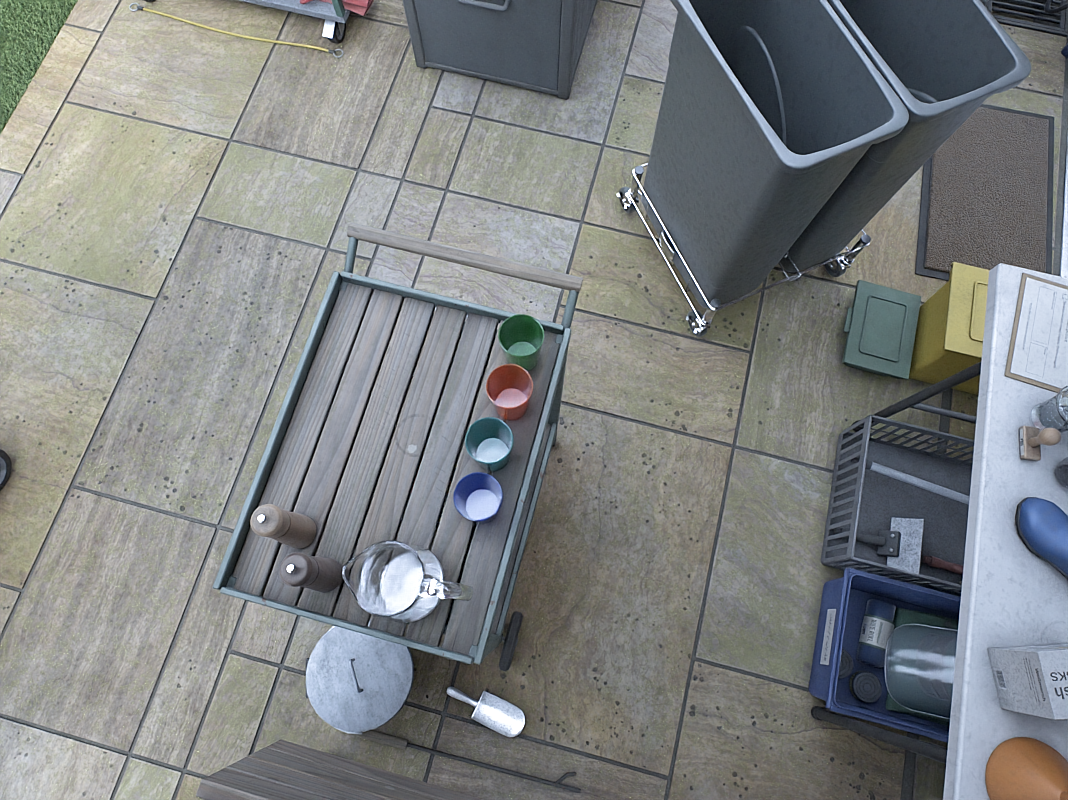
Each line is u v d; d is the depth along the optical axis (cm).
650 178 198.7
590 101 238.7
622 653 187.6
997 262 220.1
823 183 146.3
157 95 238.7
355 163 231.3
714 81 143.4
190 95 238.8
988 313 138.6
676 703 184.1
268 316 215.3
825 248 194.9
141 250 221.7
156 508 198.6
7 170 230.4
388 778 144.3
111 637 188.1
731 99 140.3
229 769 123.2
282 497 119.2
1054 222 226.0
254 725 182.0
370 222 224.9
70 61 242.6
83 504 198.4
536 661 187.0
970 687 116.5
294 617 189.9
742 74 173.2
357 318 128.8
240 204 226.5
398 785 141.4
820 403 208.1
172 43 245.0
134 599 191.0
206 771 178.8
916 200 228.3
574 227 224.7
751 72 169.8
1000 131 234.2
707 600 191.7
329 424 122.9
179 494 199.4
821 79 149.9
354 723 161.4
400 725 182.1
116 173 229.6
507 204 227.5
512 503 119.1
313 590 114.8
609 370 210.7
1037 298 136.7
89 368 210.2
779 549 195.7
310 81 240.7
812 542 196.3
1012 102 239.6
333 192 227.9
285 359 211.8
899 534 191.3
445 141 233.9
